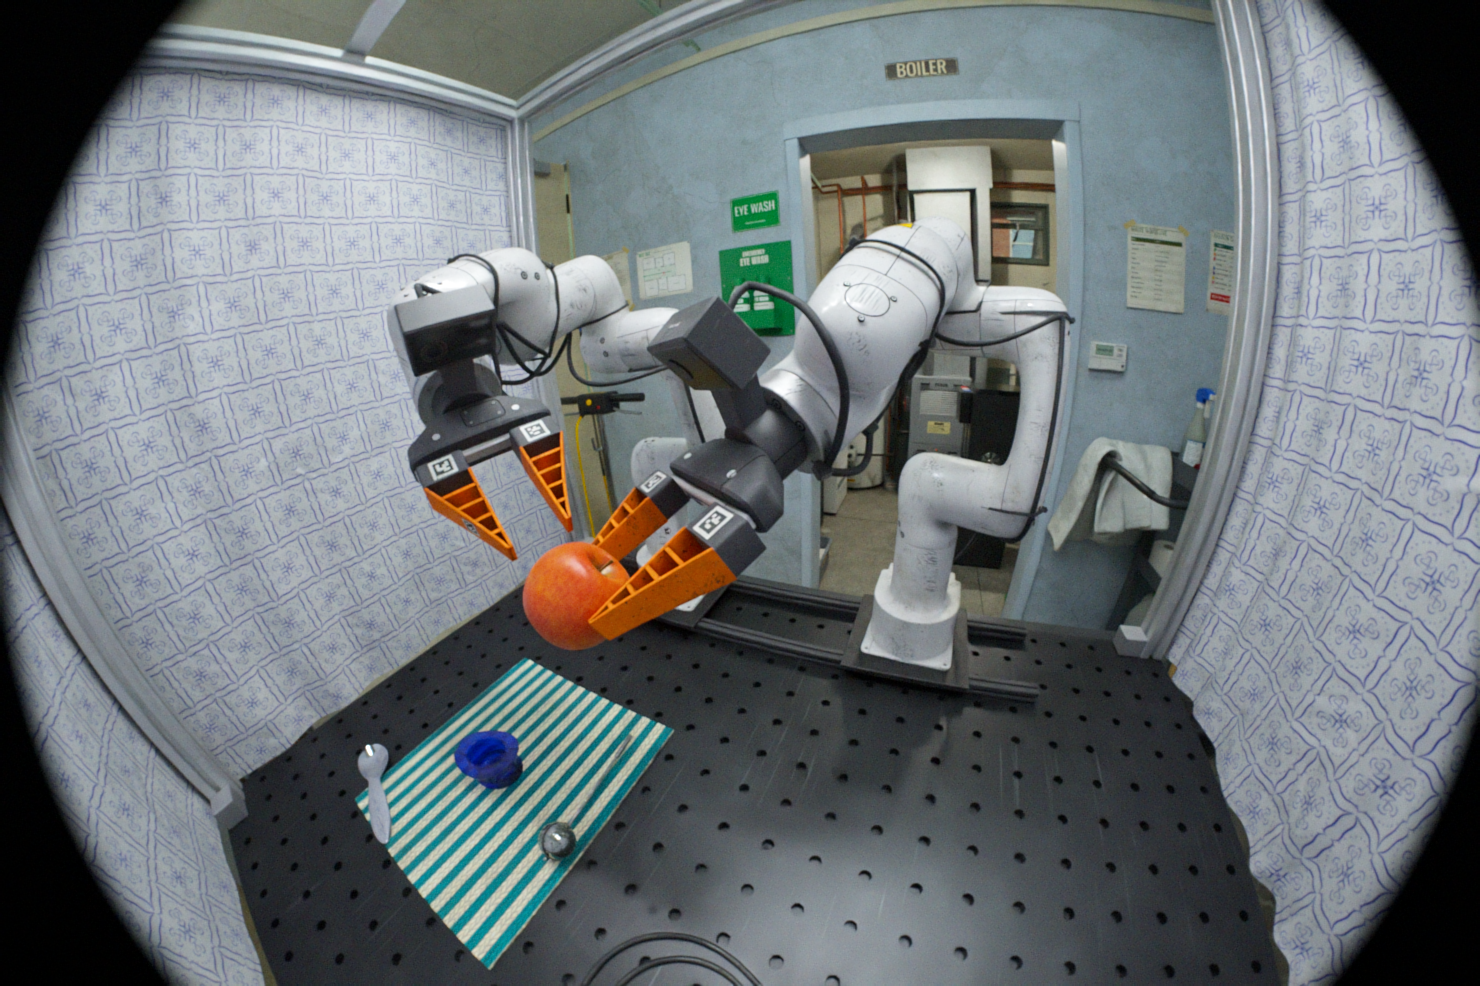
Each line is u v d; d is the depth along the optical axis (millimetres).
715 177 1311
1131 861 227
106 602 155
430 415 282
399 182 431
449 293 221
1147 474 953
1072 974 162
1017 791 337
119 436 168
